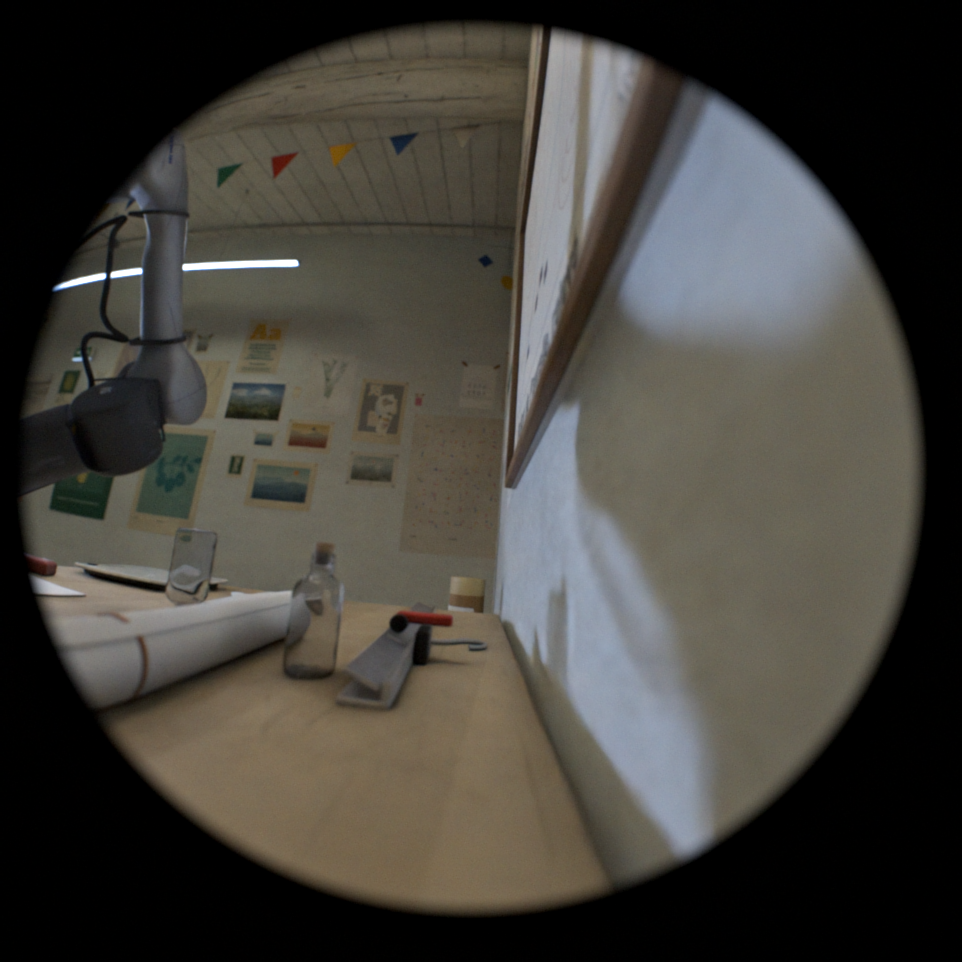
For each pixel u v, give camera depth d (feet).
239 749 0.519
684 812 0.280
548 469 1.172
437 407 7.876
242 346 8.309
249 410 7.929
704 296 0.343
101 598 1.377
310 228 8.761
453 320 8.349
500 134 5.730
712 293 0.329
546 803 0.469
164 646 0.645
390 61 4.295
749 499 0.267
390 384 8.010
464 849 0.368
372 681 0.784
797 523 0.218
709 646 0.296
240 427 7.849
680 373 0.388
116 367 8.286
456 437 7.714
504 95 4.355
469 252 8.782
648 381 0.471
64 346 8.534
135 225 8.121
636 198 0.438
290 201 7.694
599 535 0.624
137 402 1.008
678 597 0.357
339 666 1.033
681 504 0.369
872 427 0.167
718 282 0.319
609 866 0.394
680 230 0.391
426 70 4.210
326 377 8.072
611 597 0.543
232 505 7.460
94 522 7.409
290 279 8.711
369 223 8.414
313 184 7.146
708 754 0.270
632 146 0.374
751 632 0.248
